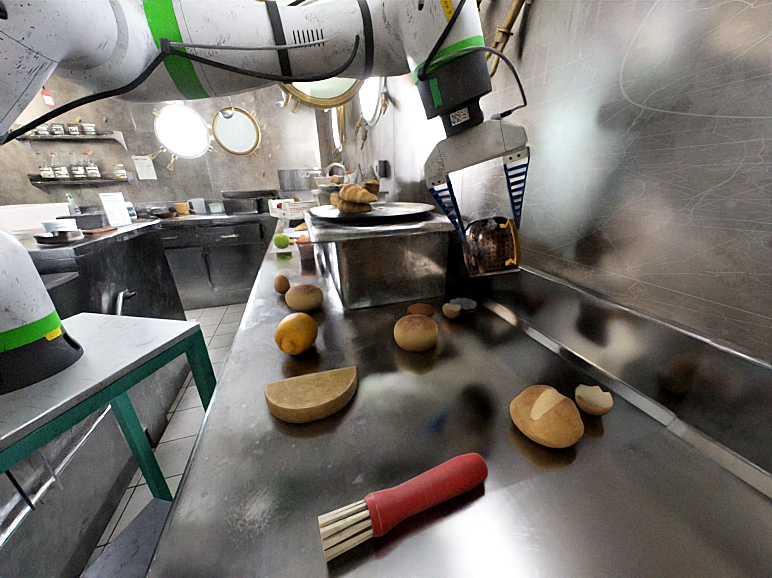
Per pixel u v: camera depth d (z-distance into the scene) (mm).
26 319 466
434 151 475
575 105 464
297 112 3123
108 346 578
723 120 310
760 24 278
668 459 329
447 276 913
